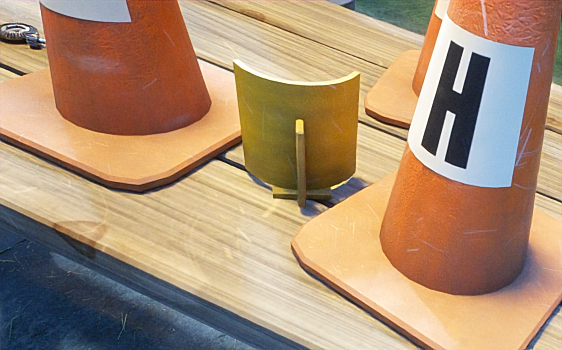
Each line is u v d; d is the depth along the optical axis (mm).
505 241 374
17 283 1053
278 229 417
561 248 455
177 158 435
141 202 407
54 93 441
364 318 370
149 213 400
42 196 390
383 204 448
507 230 369
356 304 378
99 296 1071
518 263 406
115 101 426
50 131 427
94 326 1020
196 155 445
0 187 388
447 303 380
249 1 733
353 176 488
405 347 359
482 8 284
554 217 508
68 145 419
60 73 419
